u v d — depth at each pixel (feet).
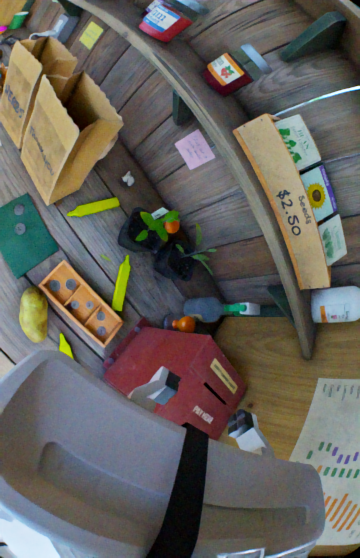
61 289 1.236
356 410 0.719
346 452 0.546
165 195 1.892
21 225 1.076
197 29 0.622
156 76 1.058
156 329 1.483
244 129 0.718
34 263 1.132
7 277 1.013
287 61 0.565
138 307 1.640
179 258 1.676
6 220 1.007
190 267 1.759
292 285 0.994
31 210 1.127
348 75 0.396
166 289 1.848
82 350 1.295
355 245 1.107
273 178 0.797
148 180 1.836
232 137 0.745
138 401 0.290
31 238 1.126
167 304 1.837
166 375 0.391
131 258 1.645
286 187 0.785
